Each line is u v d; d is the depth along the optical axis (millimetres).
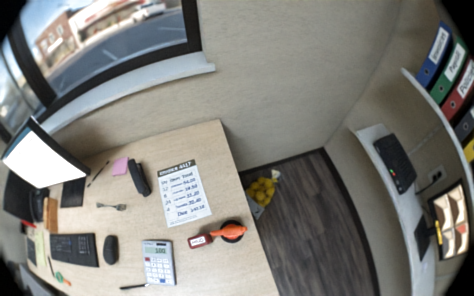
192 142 574
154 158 536
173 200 452
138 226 398
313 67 523
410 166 425
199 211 436
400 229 511
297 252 930
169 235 392
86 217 385
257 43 398
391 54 418
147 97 445
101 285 250
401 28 260
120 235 373
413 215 335
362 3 247
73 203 395
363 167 881
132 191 462
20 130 111
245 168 1185
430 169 329
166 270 318
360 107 800
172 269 324
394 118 552
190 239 325
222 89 521
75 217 374
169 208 437
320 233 994
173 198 455
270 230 1039
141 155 543
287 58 467
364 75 612
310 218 1070
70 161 296
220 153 547
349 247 889
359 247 869
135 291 272
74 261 257
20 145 131
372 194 805
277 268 874
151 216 420
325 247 925
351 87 684
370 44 424
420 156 400
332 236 967
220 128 610
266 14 317
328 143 1245
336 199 1138
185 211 434
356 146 922
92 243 323
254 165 1188
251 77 509
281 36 388
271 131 847
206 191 472
